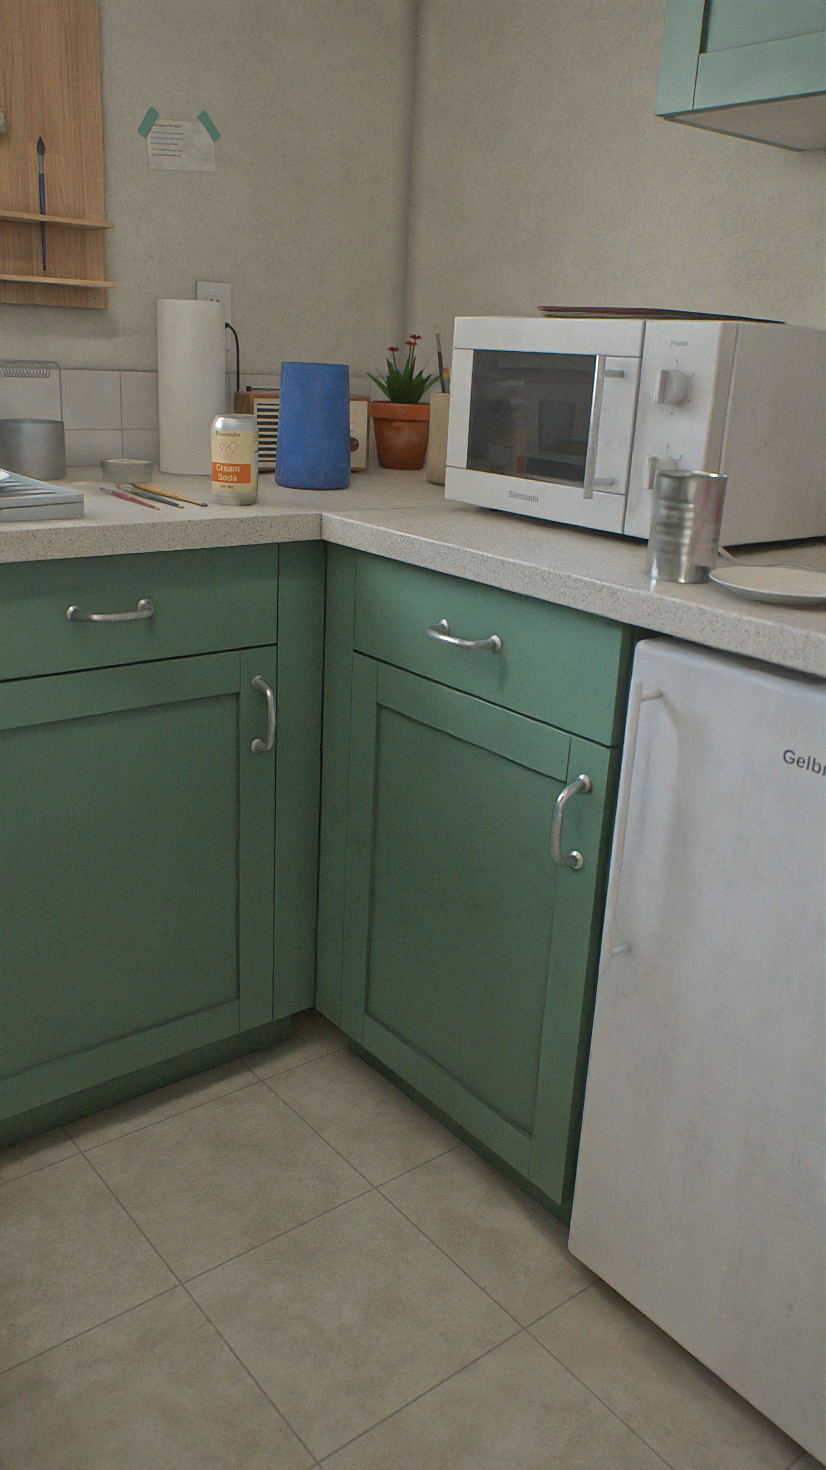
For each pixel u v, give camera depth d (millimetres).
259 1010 1827
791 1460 1266
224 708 1639
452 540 1430
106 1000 1651
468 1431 1281
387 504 1723
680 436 1355
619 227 1896
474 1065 1590
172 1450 1242
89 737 1521
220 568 1564
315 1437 1265
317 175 2146
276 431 2024
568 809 1353
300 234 2157
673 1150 1308
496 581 1351
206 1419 1279
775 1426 1305
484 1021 1556
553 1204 1601
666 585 1214
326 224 2185
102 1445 1243
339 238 2210
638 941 1299
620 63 1843
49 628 1437
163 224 1992
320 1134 1748
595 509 1476
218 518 1514
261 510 1600
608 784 1302
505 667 1399
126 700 1531
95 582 1458
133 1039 1690
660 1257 1352
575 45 1907
